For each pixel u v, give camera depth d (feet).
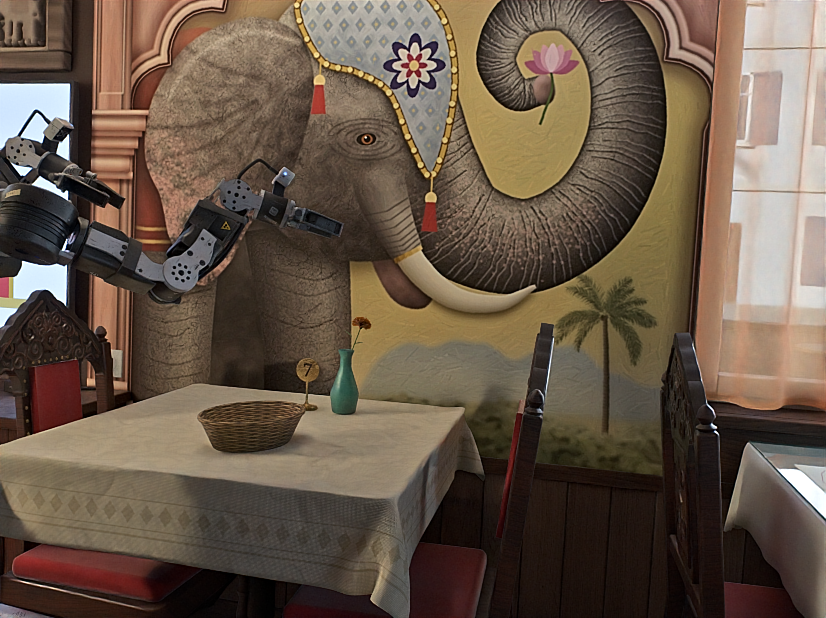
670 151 6.129
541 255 6.408
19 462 4.348
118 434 5.023
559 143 6.321
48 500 4.339
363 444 5.077
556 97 6.305
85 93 7.289
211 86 6.992
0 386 7.254
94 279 7.385
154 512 4.190
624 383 6.316
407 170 6.624
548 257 6.396
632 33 6.141
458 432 6.151
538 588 6.575
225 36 6.932
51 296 5.796
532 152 6.375
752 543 6.159
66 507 4.314
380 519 3.859
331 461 4.625
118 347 7.370
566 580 6.516
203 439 5.001
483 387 6.585
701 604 4.094
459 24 6.449
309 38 6.754
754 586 5.253
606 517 6.409
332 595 4.797
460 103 6.487
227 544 4.102
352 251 6.780
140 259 3.802
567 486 6.473
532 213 6.404
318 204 6.826
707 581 4.036
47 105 7.164
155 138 7.150
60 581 5.041
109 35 7.195
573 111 6.281
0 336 5.321
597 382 6.365
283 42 6.811
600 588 6.455
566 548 6.501
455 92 6.491
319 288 6.871
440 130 6.539
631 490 6.350
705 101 6.048
